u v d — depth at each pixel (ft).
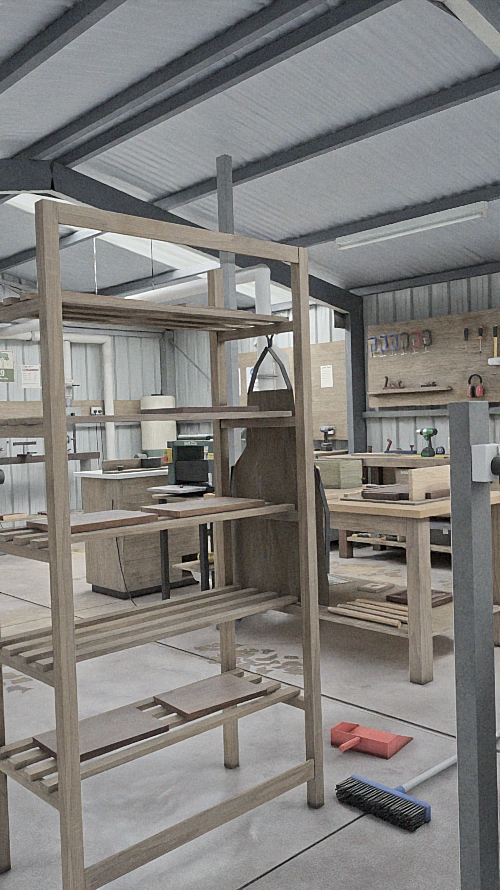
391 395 22.598
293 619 15.326
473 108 13.279
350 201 17.471
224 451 8.761
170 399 28.835
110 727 7.117
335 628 14.575
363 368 23.614
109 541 17.731
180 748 9.451
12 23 10.007
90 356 28.444
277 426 8.061
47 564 22.317
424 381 21.745
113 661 13.001
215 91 13.041
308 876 6.729
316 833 7.420
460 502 5.332
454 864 6.836
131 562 17.507
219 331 8.632
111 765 6.531
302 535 7.844
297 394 7.806
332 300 22.628
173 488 16.149
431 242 19.496
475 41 11.520
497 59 11.870
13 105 13.382
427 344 21.404
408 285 22.109
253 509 7.731
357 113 13.780
